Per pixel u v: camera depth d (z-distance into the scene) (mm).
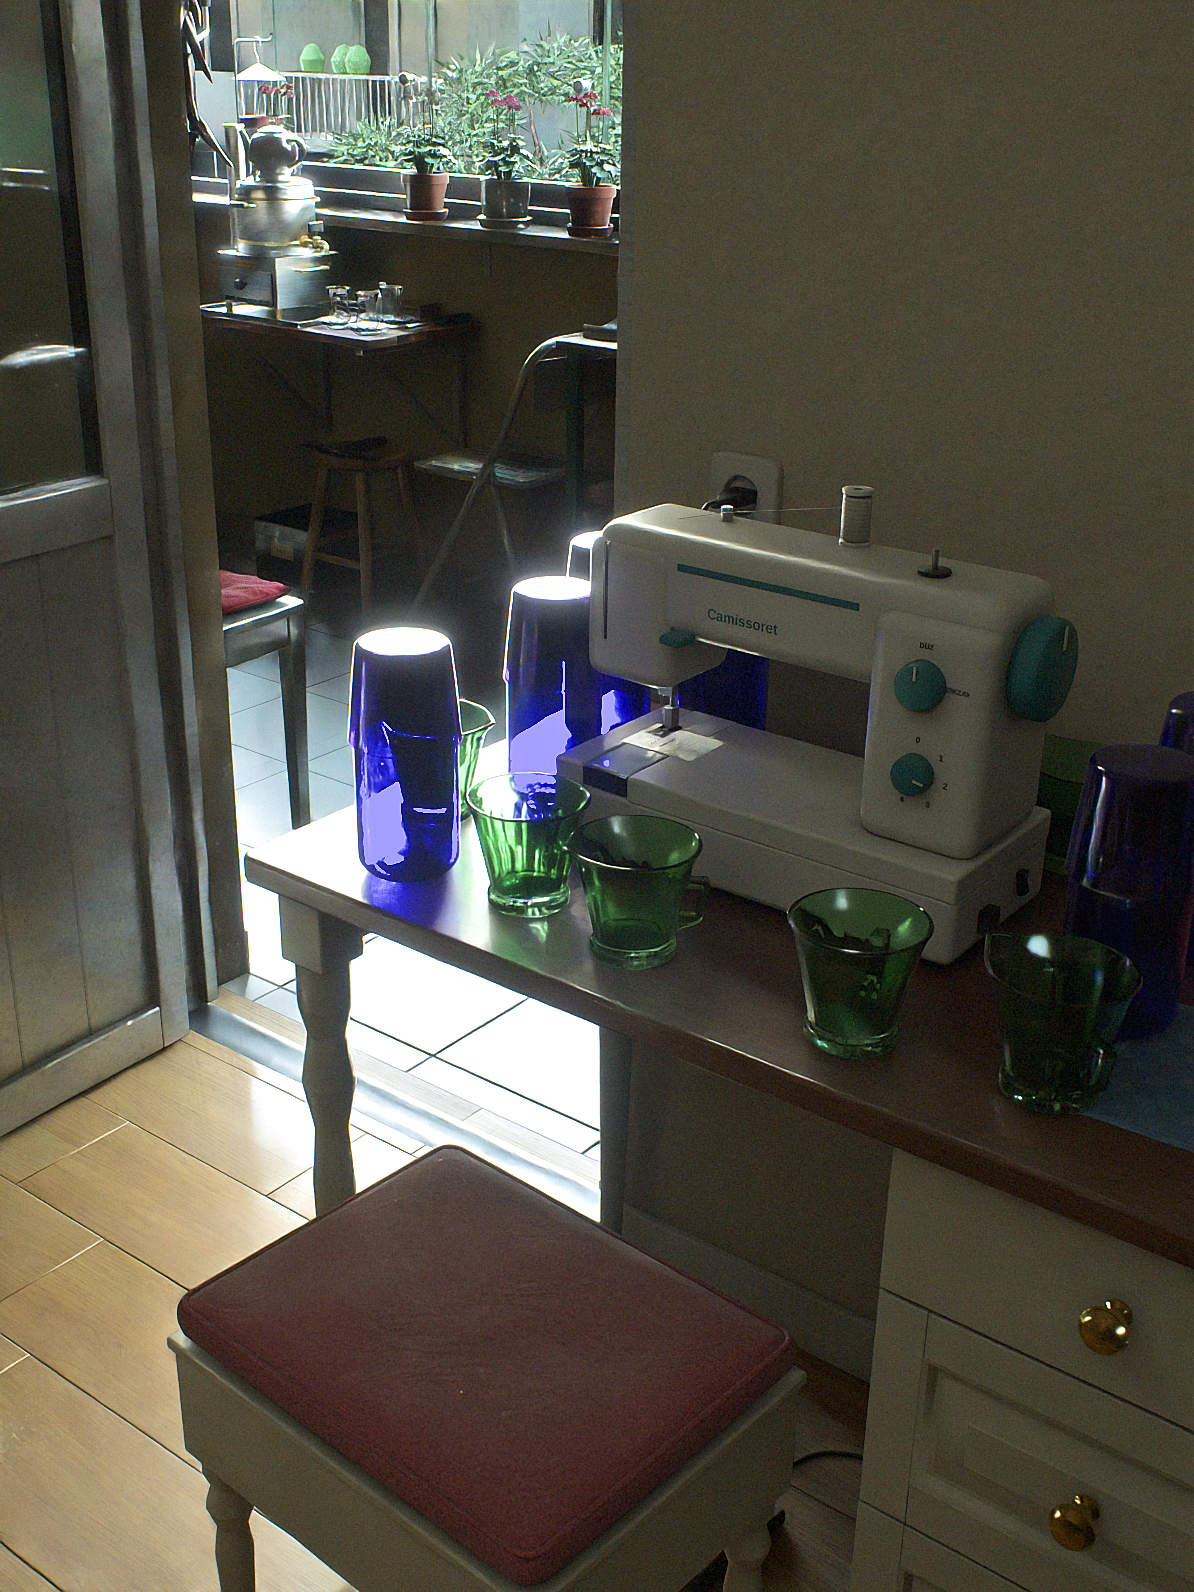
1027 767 1403
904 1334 1284
